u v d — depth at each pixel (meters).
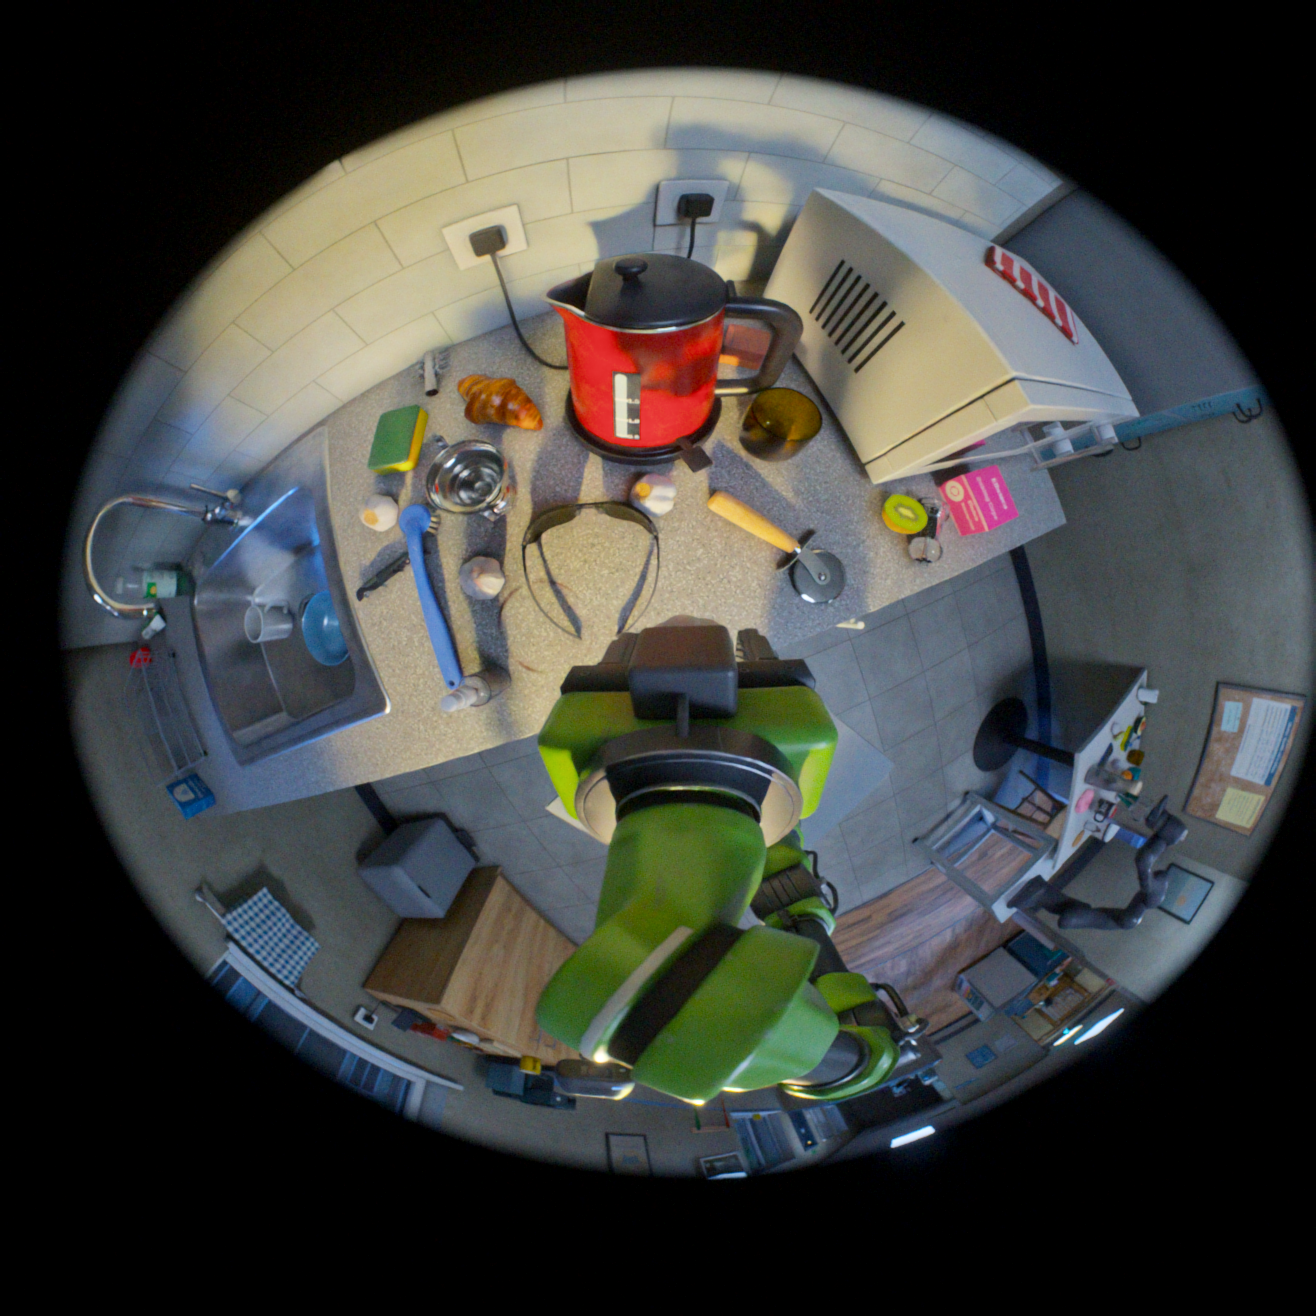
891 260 0.175
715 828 0.081
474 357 0.368
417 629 0.383
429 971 0.572
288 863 0.549
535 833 1.305
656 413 0.307
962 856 1.442
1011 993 1.108
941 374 0.234
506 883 1.214
